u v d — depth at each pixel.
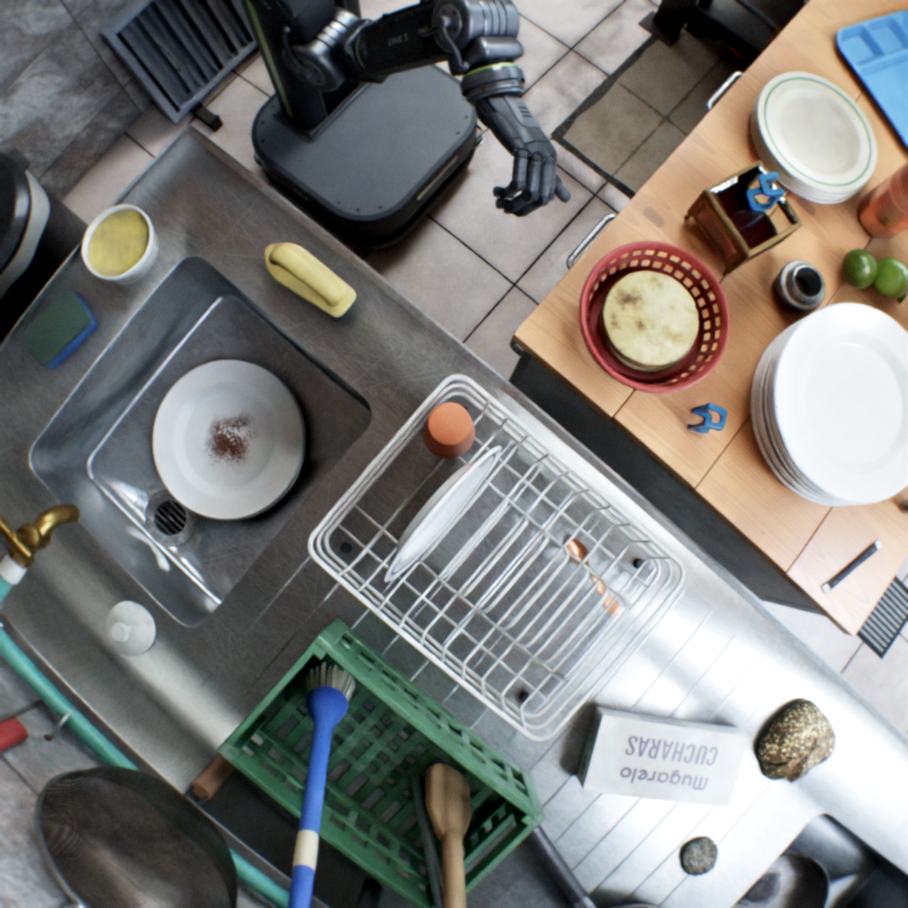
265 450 1.119
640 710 0.928
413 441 0.949
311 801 0.700
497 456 0.857
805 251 0.989
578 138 1.934
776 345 0.913
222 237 0.965
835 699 0.936
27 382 0.940
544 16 1.968
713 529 1.111
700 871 0.896
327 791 0.882
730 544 1.108
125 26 1.527
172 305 1.032
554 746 0.921
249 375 1.114
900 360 0.881
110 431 1.125
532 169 0.714
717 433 0.962
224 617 0.923
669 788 0.871
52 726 0.701
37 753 0.637
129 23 1.526
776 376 0.868
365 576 0.933
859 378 0.889
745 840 0.915
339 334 0.958
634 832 0.913
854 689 0.934
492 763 0.839
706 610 0.942
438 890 0.732
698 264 0.920
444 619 0.932
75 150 1.771
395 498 0.943
